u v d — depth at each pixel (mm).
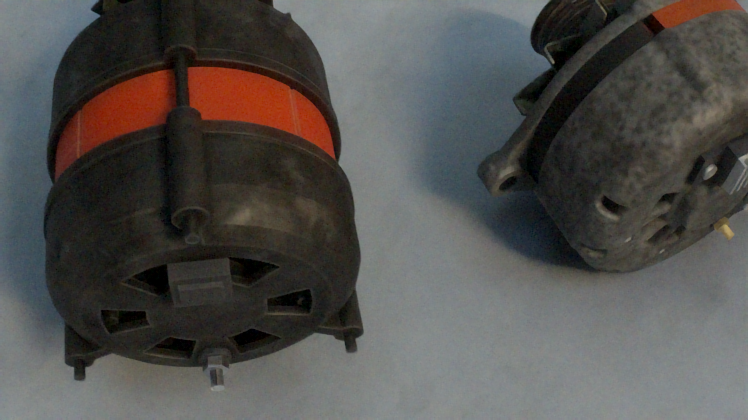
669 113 374
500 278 470
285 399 426
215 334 372
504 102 549
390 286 467
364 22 591
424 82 558
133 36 370
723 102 369
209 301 332
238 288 346
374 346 445
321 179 350
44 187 504
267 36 382
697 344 442
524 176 454
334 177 361
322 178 351
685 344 443
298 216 330
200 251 323
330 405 424
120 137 337
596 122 396
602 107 395
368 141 529
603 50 403
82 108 367
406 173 514
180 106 330
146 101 350
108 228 320
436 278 470
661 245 447
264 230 324
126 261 322
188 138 321
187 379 432
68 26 587
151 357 381
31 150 521
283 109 364
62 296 342
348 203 366
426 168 516
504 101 549
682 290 464
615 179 386
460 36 584
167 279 352
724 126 373
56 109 385
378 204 500
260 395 427
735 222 491
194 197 305
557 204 429
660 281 468
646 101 382
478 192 506
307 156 351
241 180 324
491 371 436
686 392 425
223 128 336
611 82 395
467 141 529
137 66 357
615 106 391
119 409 421
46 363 435
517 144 436
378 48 576
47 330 447
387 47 577
